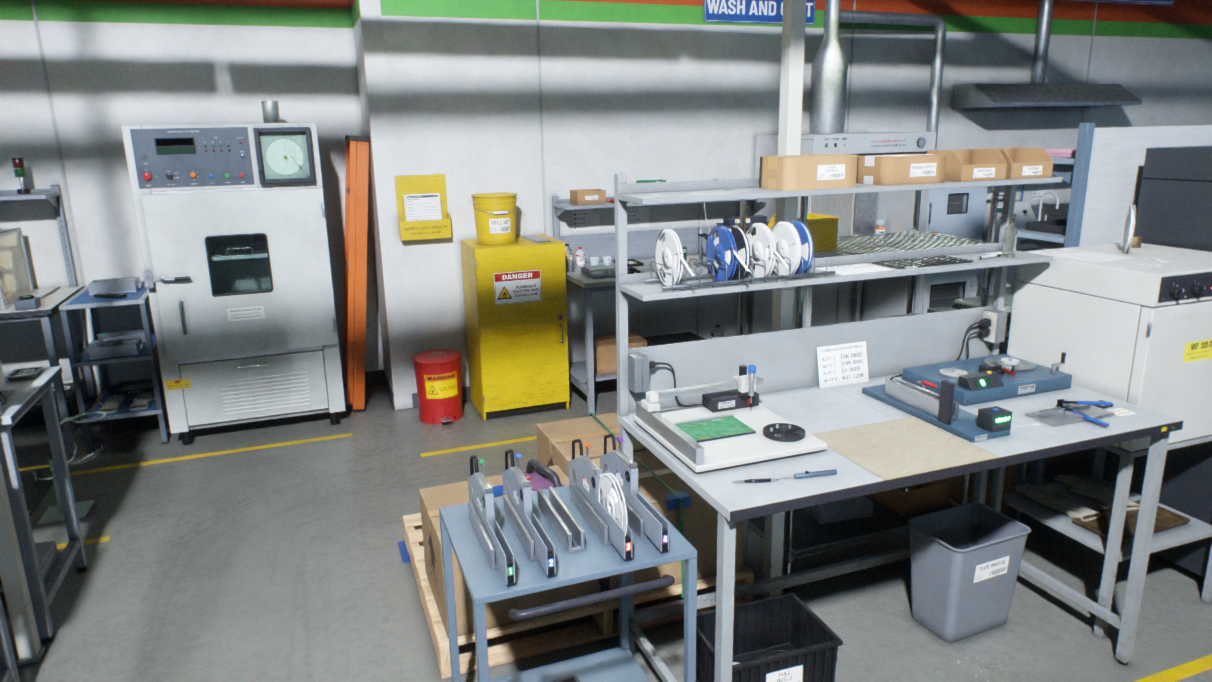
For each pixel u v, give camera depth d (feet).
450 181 16.992
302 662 9.290
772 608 9.232
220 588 10.842
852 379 9.500
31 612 9.363
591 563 6.556
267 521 12.697
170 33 16.440
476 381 17.239
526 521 6.772
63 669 9.248
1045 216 22.303
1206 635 9.462
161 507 13.247
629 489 7.167
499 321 16.463
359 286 17.085
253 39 16.984
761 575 10.904
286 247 15.395
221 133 14.729
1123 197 10.930
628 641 8.613
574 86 17.456
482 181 17.227
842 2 19.258
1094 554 11.270
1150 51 23.066
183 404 15.567
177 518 12.855
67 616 10.273
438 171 16.858
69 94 16.077
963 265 8.947
